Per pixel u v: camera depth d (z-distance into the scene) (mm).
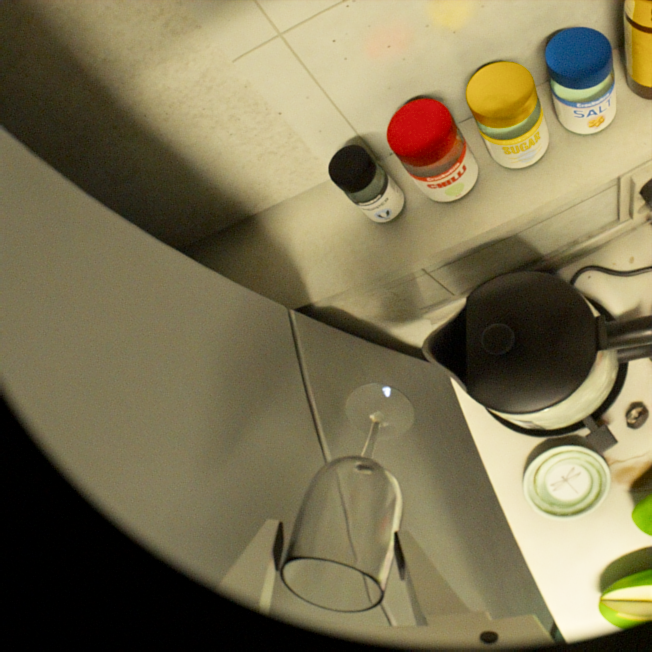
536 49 479
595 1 457
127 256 227
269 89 401
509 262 536
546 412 315
